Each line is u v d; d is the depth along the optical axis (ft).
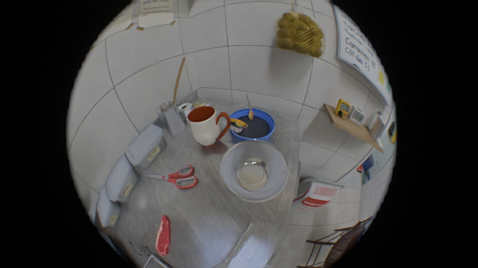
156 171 0.937
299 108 1.510
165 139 1.288
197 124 0.859
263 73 1.410
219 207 0.706
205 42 1.327
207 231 0.552
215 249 0.432
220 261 0.341
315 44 0.519
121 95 0.717
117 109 0.717
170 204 0.696
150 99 1.180
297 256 1.033
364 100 0.596
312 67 0.965
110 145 0.679
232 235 0.529
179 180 0.852
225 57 1.448
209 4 0.686
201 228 0.568
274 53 1.109
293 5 0.355
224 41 1.232
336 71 0.754
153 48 0.834
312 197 1.659
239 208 0.694
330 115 0.972
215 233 0.542
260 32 0.944
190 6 0.711
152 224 0.505
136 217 0.497
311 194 1.674
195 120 1.092
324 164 1.966
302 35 0.491
